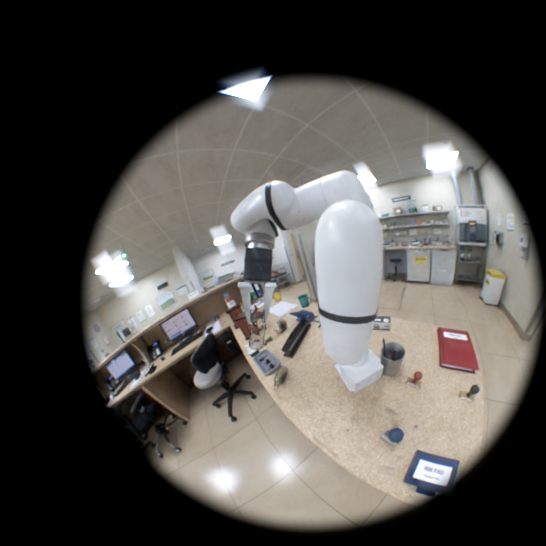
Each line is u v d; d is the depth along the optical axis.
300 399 0.344
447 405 0.157
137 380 0.387
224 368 0.872
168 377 0.830
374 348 0.460
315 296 2.814
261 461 0.447
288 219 0.207
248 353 0.586
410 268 2.346
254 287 1.611
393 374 0.320
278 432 0.689
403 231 2.425
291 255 4.597
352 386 0.328
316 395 0.348
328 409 0.294
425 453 0.087
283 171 1.290
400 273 2.892
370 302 0.128
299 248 2.410
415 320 1.434
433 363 0.290
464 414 0.105
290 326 0.794
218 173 0.813
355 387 0.300
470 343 0.241
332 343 0.178
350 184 0.135
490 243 0.813
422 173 1.235
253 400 1.009
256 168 1.033
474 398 0.111
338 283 0.125
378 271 0.112
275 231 0.271
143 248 1.015
